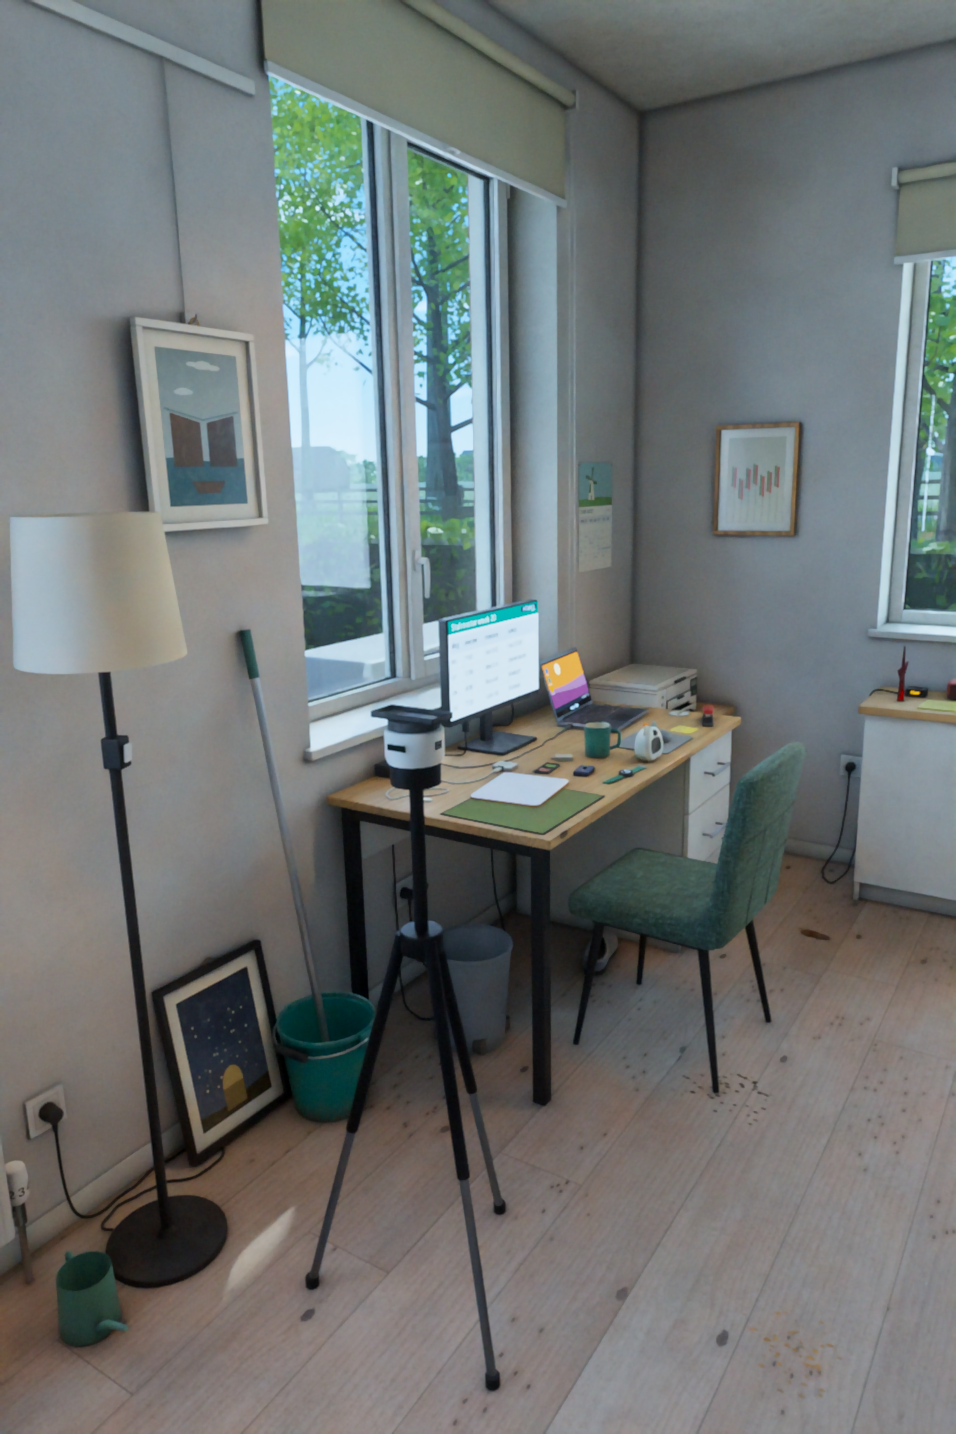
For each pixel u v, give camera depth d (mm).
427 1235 2111
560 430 3628
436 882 3255
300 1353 1831
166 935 2307
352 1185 2266
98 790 2106
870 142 3487
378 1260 2046
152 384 2067
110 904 2164
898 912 3605
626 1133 2425
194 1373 1795
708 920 2478
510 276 3580
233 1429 1687
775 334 3791
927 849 3517
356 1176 2295
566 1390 1746
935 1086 2584
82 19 1874
